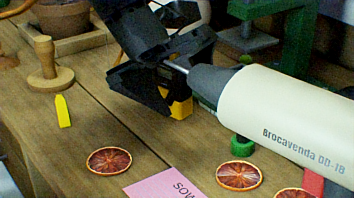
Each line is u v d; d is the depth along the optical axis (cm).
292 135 31.8
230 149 65.2
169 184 59.4
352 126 29.8
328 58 93.5
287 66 77.2
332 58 92.7
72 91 79.8
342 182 30.6
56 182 60.6
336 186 32.4
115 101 76.9
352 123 29.9
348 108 30.9
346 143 29.5
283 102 32.7
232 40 66.9
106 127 70.7
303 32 72.6
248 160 63.5
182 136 68.4
